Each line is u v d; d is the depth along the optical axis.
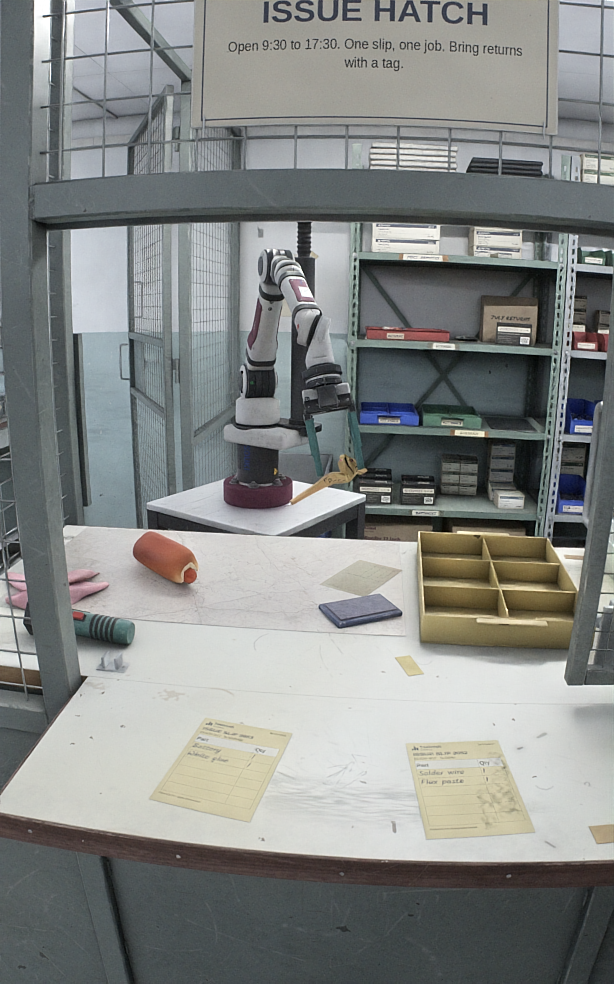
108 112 2.823
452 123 0.584
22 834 0.571
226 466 3.394
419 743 0.711
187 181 0.609
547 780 0.645
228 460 3.384
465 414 3.055
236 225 3.020
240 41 0.574
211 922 0.901
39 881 0.911
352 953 0.899
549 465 2.812
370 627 0.979
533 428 2.859
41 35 0.588
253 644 0.924
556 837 0.565
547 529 2.891
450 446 3.279
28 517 0.717
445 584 1.128
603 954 0.872
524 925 0.861
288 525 1.454
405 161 2.556
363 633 0.960
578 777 0.647
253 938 0.905
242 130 2.915
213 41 0.576
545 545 1.244
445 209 0.599
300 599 1.067
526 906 0.849
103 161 0.621
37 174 0.627
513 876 0.539
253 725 0.739
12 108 0.594
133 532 1.353
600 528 0.717
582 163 2.522
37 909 0.932
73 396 1.433
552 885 0.540
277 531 1.415
